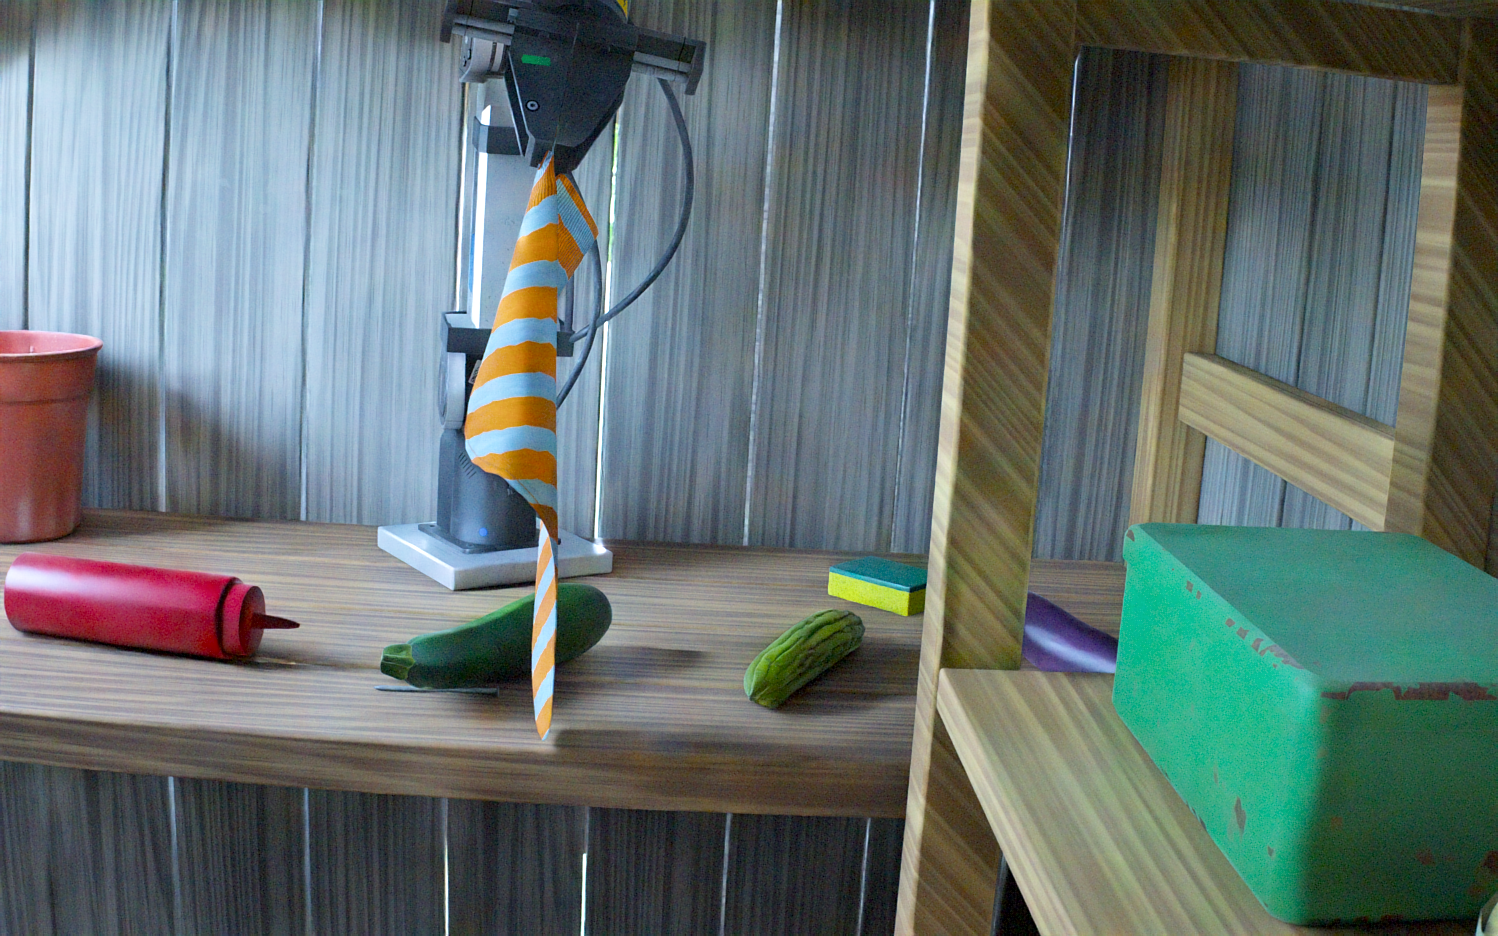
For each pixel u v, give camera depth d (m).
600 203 1.392
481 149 1.252
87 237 1.362
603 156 1.385
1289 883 0.535
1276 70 1.268
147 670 0.994
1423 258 0.833
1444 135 0.811
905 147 1.400
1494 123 0.792
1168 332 1.392
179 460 1.401
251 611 1.025
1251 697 0.577
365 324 1.393
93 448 1.393
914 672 1.117
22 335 1.347
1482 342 0.811
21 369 1.216
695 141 1.388
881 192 1.405
